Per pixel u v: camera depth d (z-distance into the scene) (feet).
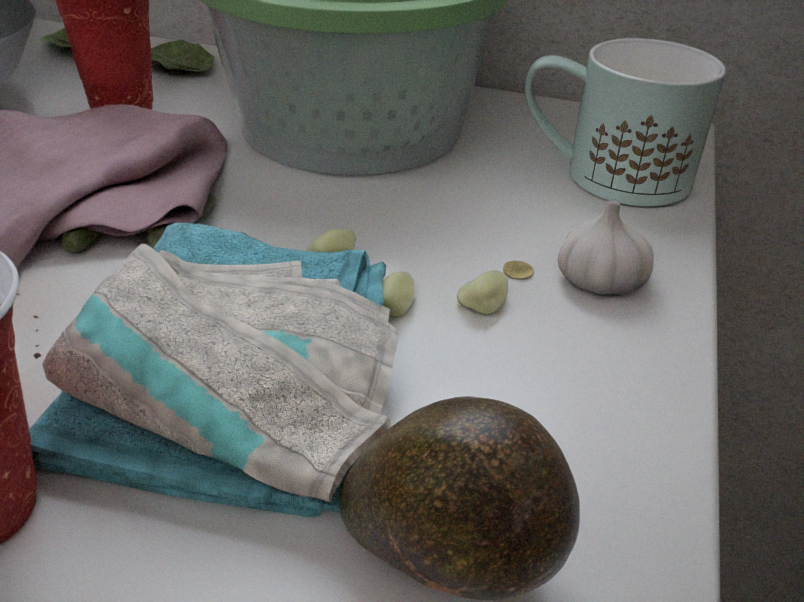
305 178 1.909
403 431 0.947
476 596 0.906
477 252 1.672
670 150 1.769
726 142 2.356
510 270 1.608
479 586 0.881
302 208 1.791
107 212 1.608
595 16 2.273
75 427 1.147
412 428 0.941
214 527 1.079
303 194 1.844
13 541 1.048
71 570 1.016
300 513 1.096
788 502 3.027
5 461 0.976
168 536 1.064
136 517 1.087
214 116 2.181
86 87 2.085
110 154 1.797
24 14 2.211
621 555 1.069
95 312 1.157
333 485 1.030
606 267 1.494
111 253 1.612
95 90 2.070
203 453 1.083
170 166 1.898
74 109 2.181
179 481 1.077
